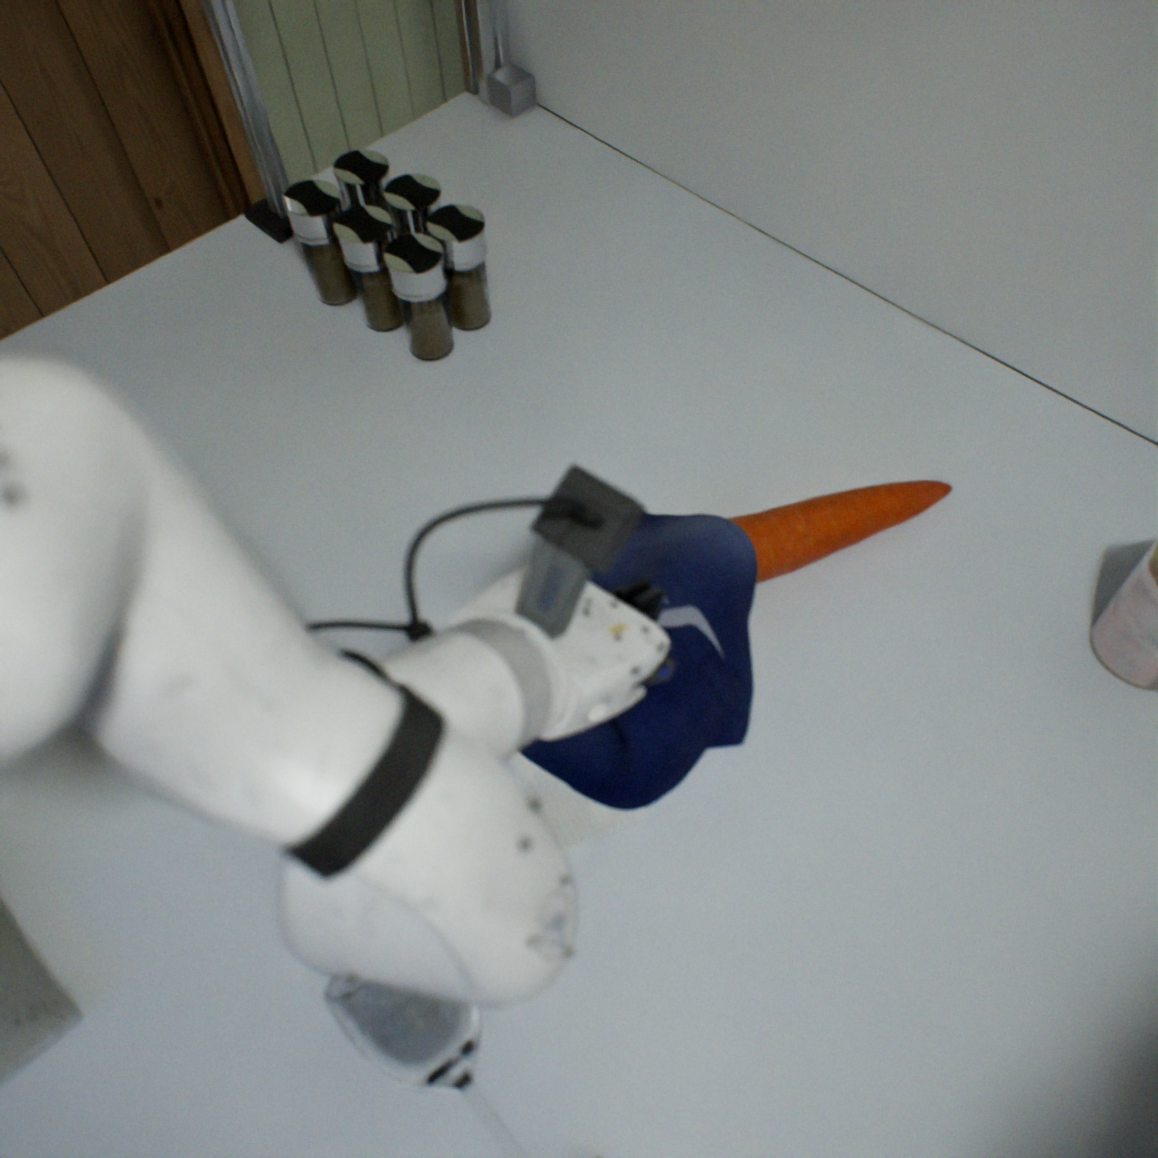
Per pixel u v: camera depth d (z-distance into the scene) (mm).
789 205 1072
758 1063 676
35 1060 696
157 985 717
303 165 2202
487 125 1242
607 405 993
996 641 837
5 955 718
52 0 1795
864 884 735
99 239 2087
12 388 334
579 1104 667
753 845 752
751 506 920
